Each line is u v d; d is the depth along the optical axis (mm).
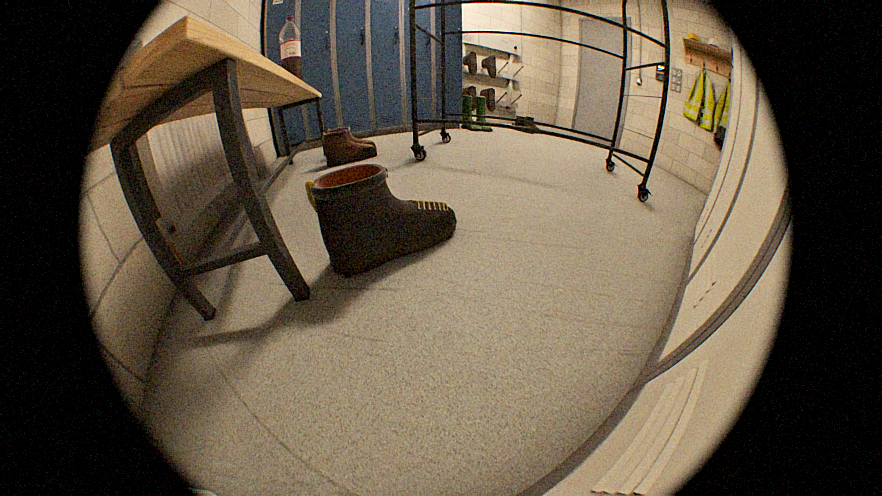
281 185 879
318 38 1078
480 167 958
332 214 331
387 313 337
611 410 157
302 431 157
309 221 585
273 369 223
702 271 170
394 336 301
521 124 2114
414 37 693
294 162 1253
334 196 311
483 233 525
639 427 68
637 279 354
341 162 1060
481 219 579
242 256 255
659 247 440
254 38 743
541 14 1884
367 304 351
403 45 1393
